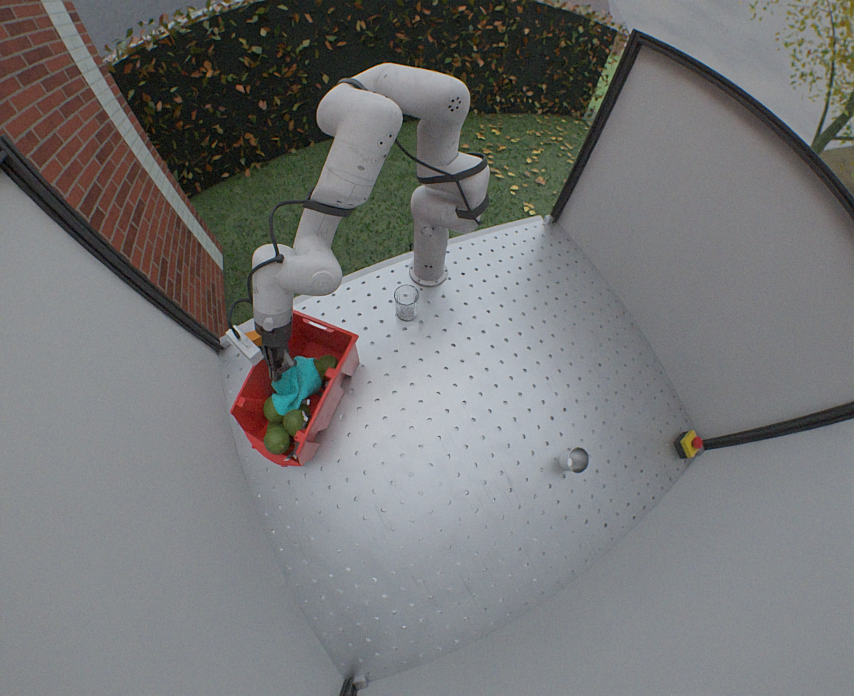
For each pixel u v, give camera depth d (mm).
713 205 426
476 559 582
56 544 112
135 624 149
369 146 312
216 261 1663
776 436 395
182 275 1142
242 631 305
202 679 172
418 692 364
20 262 135
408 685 395
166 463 368
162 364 459
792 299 313
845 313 192
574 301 865
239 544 456
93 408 244
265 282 389
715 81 241
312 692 321
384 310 819
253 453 651
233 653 253
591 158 703
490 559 582
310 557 564
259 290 399
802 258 261
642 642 252
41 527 103
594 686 224
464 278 872
